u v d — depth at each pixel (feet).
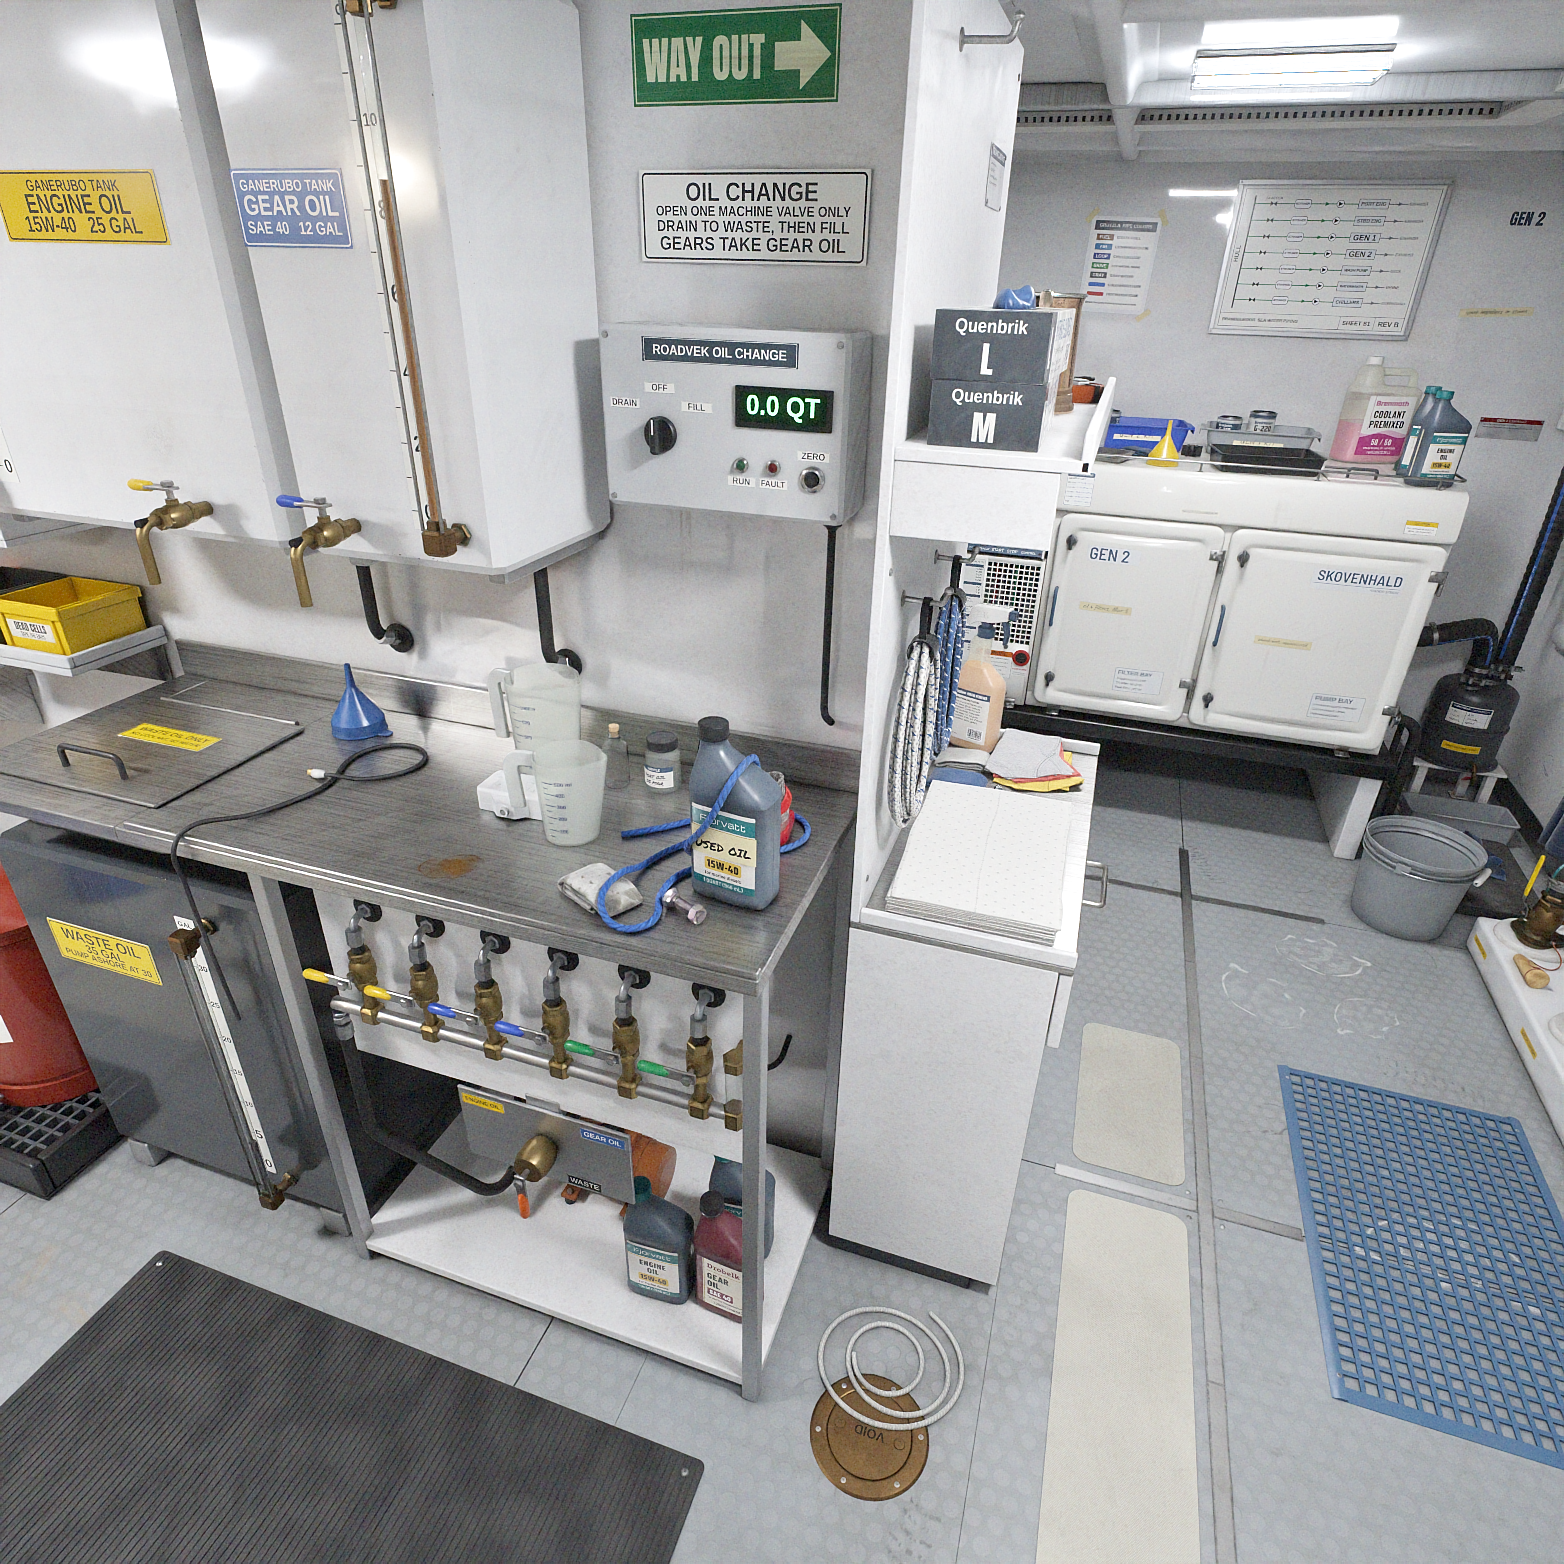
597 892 3.930
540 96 3.572
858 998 4.766
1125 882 9.303
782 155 3.744
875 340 3.935
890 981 4.653
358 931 4.459
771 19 3.553
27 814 4.595
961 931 4.399
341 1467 4.617
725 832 3.819
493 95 3.328
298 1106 5.237
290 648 5.746
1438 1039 7.461
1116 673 9.626
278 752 5.128
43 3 3.406
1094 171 9.859
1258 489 8.602
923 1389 5.018
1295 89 6.391
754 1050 3.793
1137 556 9.070
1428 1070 7.162
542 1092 4.752
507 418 3.718
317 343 3.661
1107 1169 6.292
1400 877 8.366
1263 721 9.414
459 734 5.378
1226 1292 5.543
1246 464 8.613
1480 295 9.316
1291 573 8.721
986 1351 5.204
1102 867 5.524
